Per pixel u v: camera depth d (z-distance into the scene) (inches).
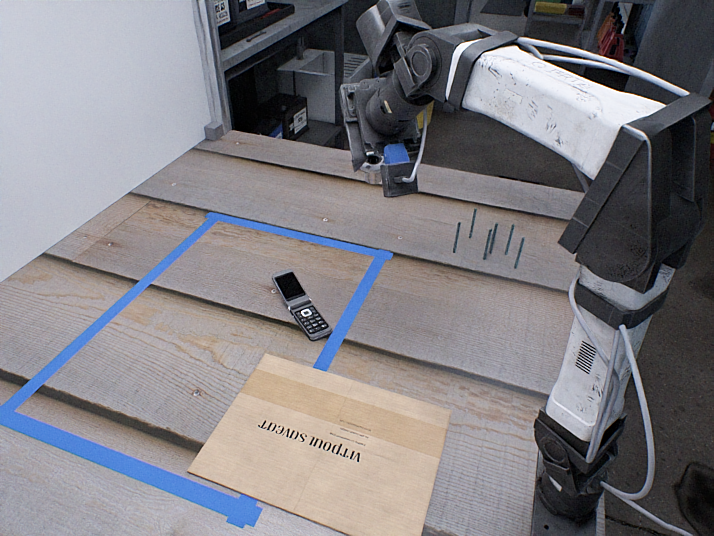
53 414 27.91
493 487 25.01
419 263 38.97
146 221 42.93
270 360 30.94
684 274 85.59
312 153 53.43
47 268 37.82
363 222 43.30
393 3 21.41
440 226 43.00
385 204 45.65
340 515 23.65
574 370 19.91
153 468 25.50
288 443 26.54
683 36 91.69
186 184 47.93
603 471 22.66
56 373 30.13
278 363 30.76
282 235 41.62
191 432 27.16
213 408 28.37
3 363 30.66
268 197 46.29
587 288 17.77
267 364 30.69
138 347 31.83
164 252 39.57
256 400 28.63
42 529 23.12
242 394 28.94
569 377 20.24
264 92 125.44
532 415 28.32
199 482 24.98
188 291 36.04
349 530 23.13
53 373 30.12
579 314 18.09
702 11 85.36
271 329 33.23
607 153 15.25
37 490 24.54
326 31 139.19
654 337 73.97
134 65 43.80
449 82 19.34
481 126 132.94
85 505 24.01
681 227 15.65
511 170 113.95
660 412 63.77
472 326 33.72
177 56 48.67
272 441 26.62
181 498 24.34
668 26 99.93
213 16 49.95
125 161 45.35
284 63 132.05
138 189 47.07
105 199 44.13
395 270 38.25
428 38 19.41
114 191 44.92
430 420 27.77
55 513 23.69
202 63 52.25
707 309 78.86
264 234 41.69
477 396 29.28
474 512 24.03
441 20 127.68
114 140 43.58
